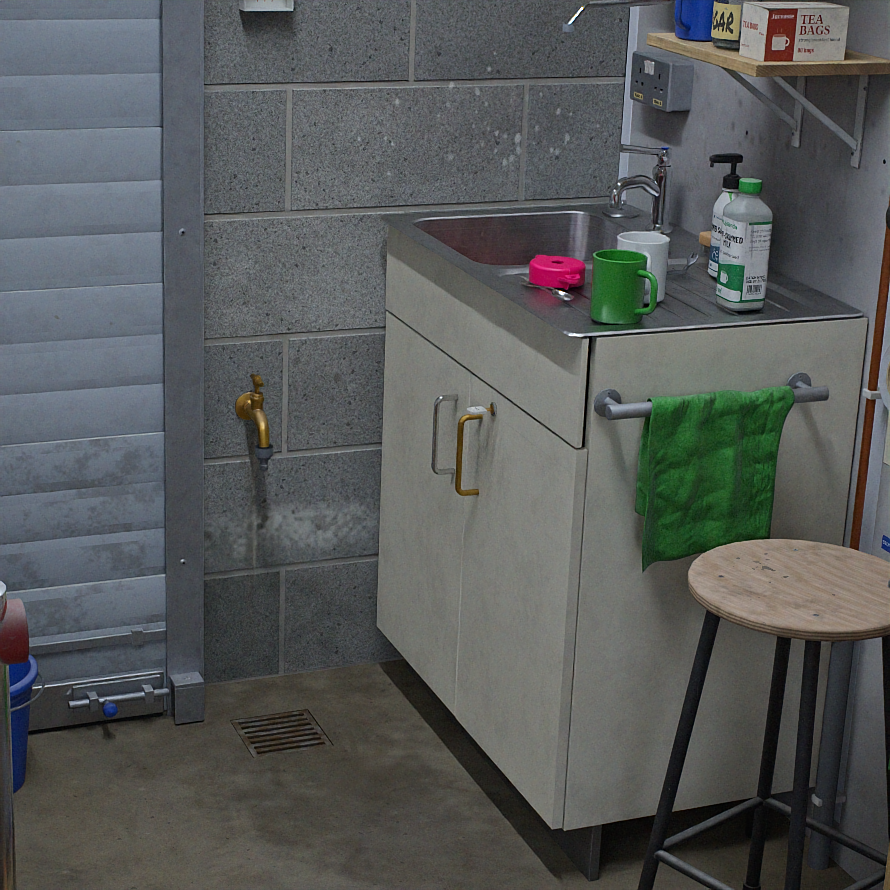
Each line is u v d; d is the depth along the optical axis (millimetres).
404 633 3586
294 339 3540
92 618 3469
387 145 3490
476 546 3226
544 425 2943
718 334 2865
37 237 3249
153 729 3521
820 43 2797
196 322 3353
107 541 3445
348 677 3755
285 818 3243
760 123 3203
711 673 3057
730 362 2888
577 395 2814
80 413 3360
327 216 3489
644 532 2830
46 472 3361
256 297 3486
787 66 2768
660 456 2820
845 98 2971
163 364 3390
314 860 3122
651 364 2837
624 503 2895
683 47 2932
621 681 2996
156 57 3236
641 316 2866
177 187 3266
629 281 2827
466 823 3251
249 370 3525
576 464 2845
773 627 2550
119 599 3478
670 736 3065
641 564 2941
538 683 3037
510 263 3547
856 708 3087
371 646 3803
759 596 2629
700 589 2644
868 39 2903
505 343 3039
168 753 3438
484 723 3260
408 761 3447
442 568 3379
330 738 3516
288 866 3102
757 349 2899
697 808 3331
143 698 3511
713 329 2860
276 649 3726
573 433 2838
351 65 3418
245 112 3372
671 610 2989
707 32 2953
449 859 3142
